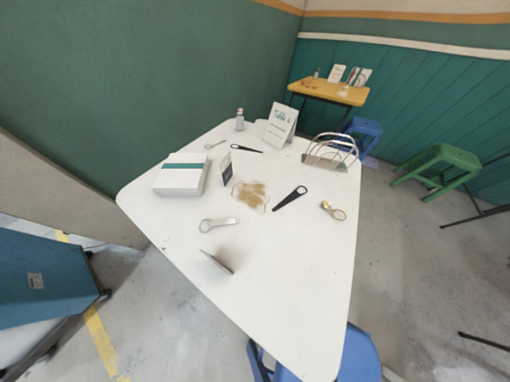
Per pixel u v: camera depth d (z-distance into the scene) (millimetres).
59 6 263
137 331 621
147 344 592
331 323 175
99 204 530
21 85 275
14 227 948
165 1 413
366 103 1265
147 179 352
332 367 148
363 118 1237
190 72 622
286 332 170
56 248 619
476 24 671
